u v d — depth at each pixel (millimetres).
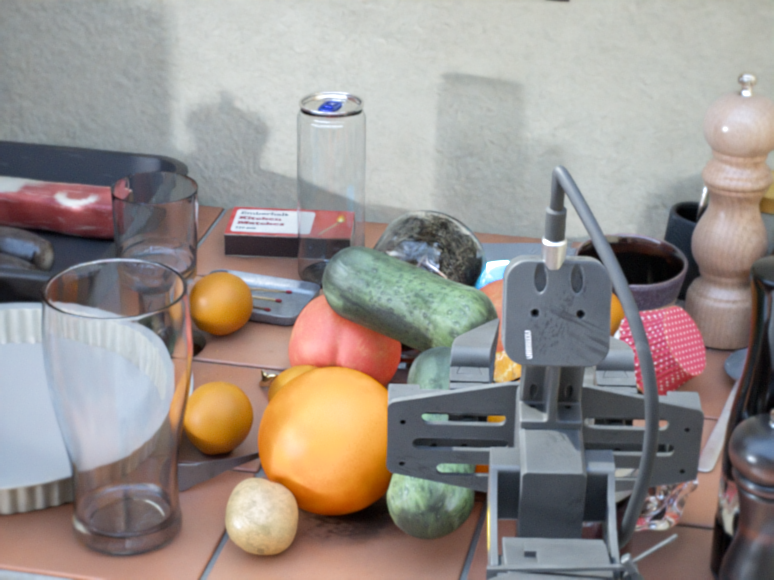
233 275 1483
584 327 812
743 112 1406
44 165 1720
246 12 1658
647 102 1614
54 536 1221
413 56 1642
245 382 1421
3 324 1464
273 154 1711
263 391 1408
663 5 1576
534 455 819
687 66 1593
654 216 1657
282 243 1625
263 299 1543
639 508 796
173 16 1675
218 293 1463
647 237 1502
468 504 1171
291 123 1694
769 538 1091
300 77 1674
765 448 1062
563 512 820
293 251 1628
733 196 1432
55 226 1657
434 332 1274
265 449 1224
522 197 1676
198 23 1673
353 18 1639
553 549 785
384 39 1641
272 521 1184
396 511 1171
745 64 1582
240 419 1299
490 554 797
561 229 801
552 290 811
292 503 1202
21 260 1515
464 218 1697
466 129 1661
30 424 1352
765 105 1413
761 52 1575
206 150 1724
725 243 1445
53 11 1698
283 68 1673
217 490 1277
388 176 1696
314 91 1676
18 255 1547
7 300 1493
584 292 811
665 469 890
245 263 1622
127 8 1681
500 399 872
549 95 1631
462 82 1643
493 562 789
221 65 1685
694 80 1597
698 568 1198
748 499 1082
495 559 790
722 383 1431
